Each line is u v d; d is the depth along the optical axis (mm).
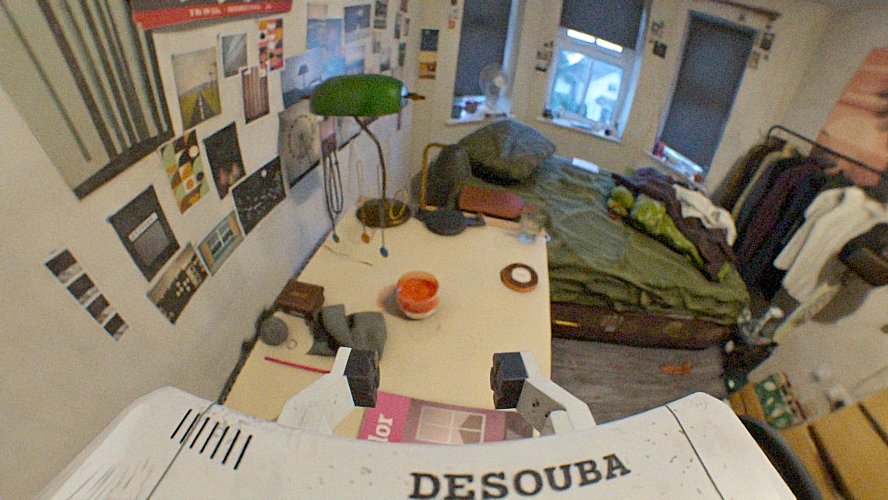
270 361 482
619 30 1693
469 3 1490
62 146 140
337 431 408
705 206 1244
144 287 312
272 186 686
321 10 598
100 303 218
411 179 2137
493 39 1791
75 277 178
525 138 1615
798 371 796
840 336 602
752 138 1280
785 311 1007
